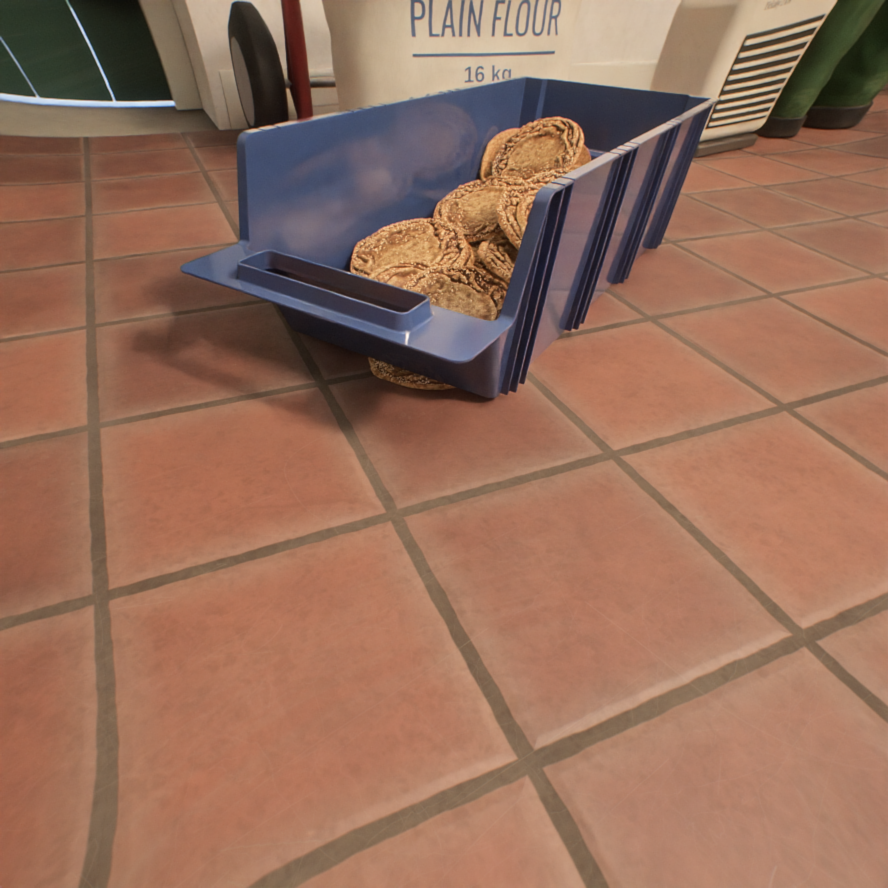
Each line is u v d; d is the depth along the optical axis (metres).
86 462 0.347
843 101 1.105
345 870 0.197
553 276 0.372
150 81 1.108
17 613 0.267
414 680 0.250
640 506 0.334
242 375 0.423
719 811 0.215
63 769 0.219
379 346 0.411
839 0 0.972
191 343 0.455
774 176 0.887
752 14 0.815
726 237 0.673
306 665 0.253
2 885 0.200
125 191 0.733
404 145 0.488
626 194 0.432
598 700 0.245
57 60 1.051
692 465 0.362
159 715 0.234
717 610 0.281
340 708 0.239
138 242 0.606
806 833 0.213
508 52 0.685
